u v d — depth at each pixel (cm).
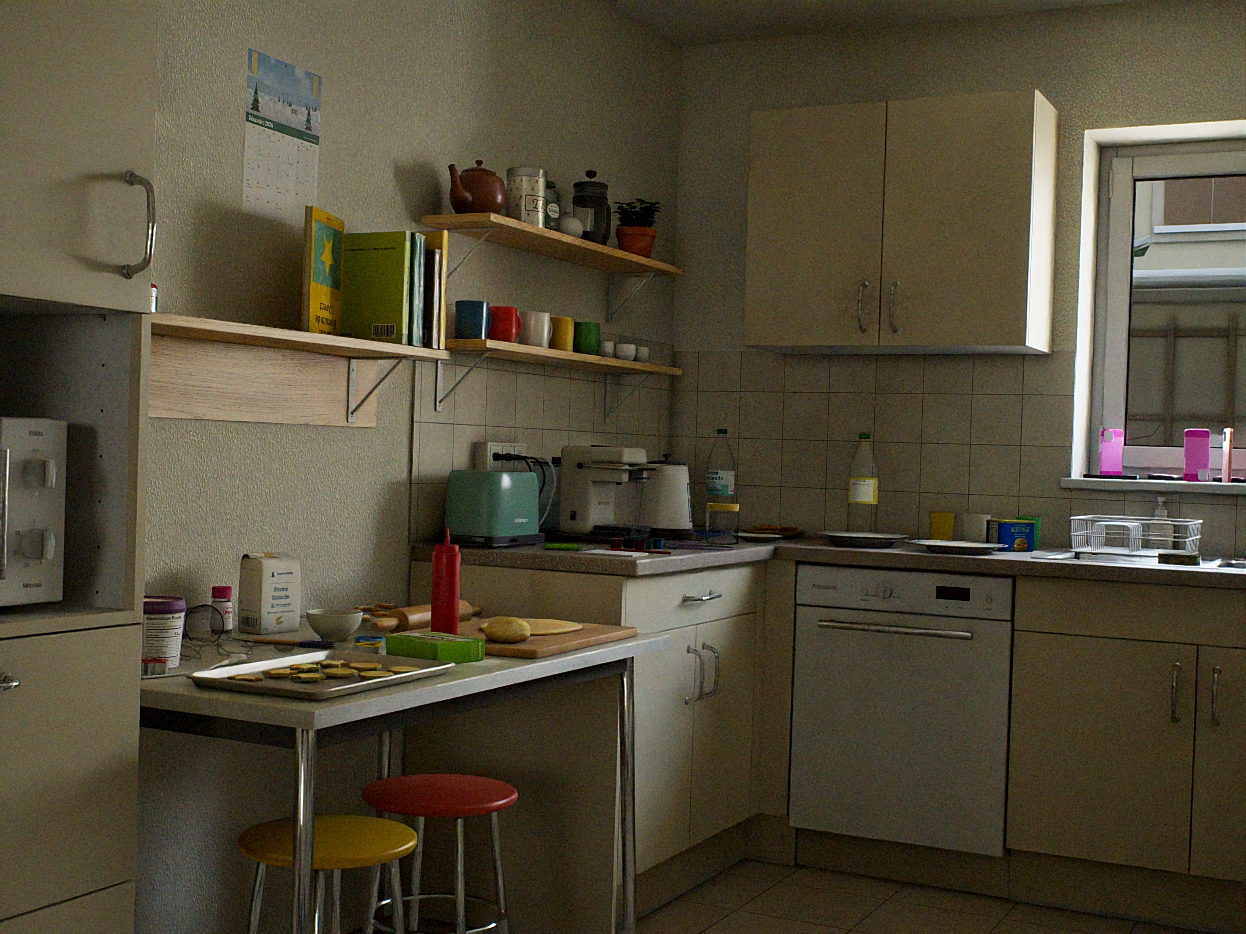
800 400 481.9
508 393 410.4
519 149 412.6
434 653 268.9
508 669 267.8
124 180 207.8
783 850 429.3
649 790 362.5
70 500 217.7
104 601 214.7
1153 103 434.6
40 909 199.7
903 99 432.9
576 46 438.6
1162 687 377.3
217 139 308.3
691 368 499.0
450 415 385.7
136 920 295.9
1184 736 375.0
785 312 448.9
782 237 449.4
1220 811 371.2
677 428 501.2
